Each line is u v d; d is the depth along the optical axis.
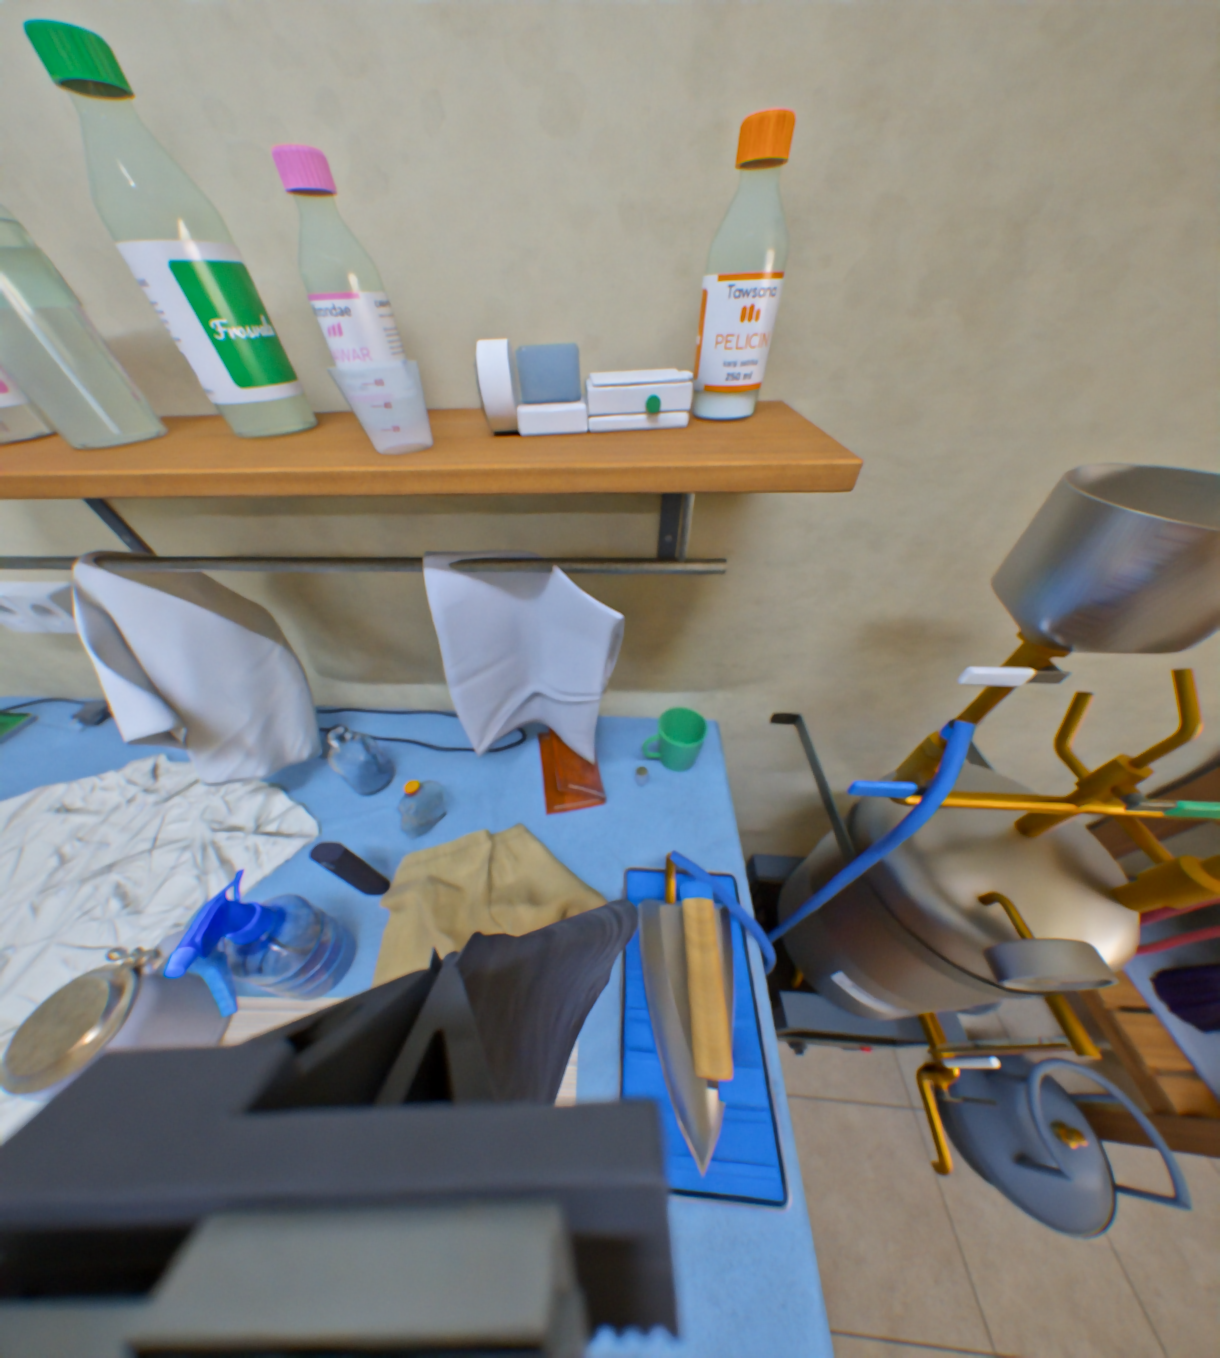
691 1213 0.329
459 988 0.093
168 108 0.285
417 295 0.347
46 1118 0.052
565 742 0.563
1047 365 0.350
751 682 0.656
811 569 0.505
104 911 0.509
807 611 0.550
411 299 0.349
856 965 0.569
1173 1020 0.815
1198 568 0.231
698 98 0.267
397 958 0.462
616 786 0.618
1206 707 0.624
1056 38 0.243
